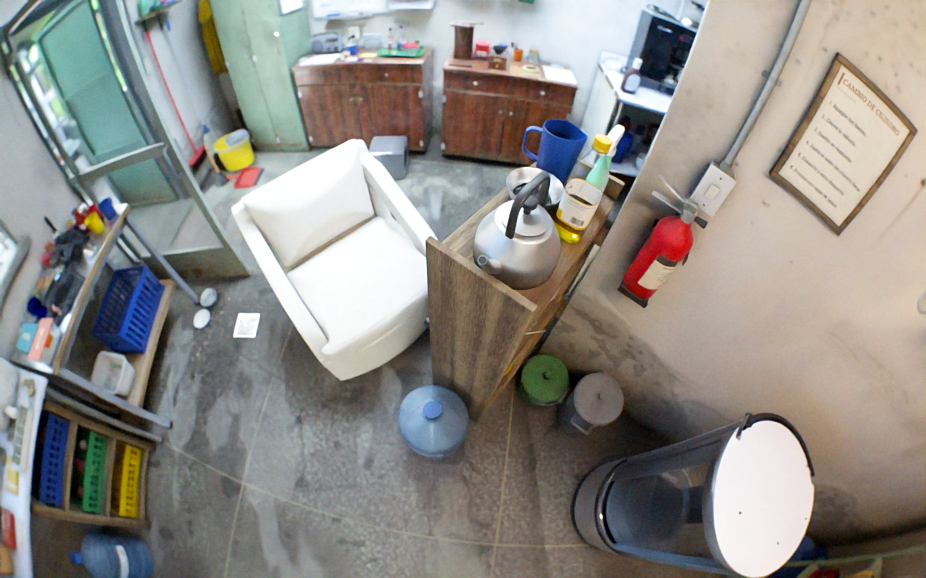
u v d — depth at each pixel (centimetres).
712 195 61.3
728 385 94.6
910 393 32.5
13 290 60.1
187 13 161.7
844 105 28.7
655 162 71.5
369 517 121.5
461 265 67.2
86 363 109.0
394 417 149.7
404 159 247.0
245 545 103.7
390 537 116.9
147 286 135.7
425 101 228.5
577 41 195.9
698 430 120.6
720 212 66.4
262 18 161.4
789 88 37.1
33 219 72.3
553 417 152.6
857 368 49.7
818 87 31.9
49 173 79.3
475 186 243.7
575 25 185.9
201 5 164.7
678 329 98.5
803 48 29.7
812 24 25.0
